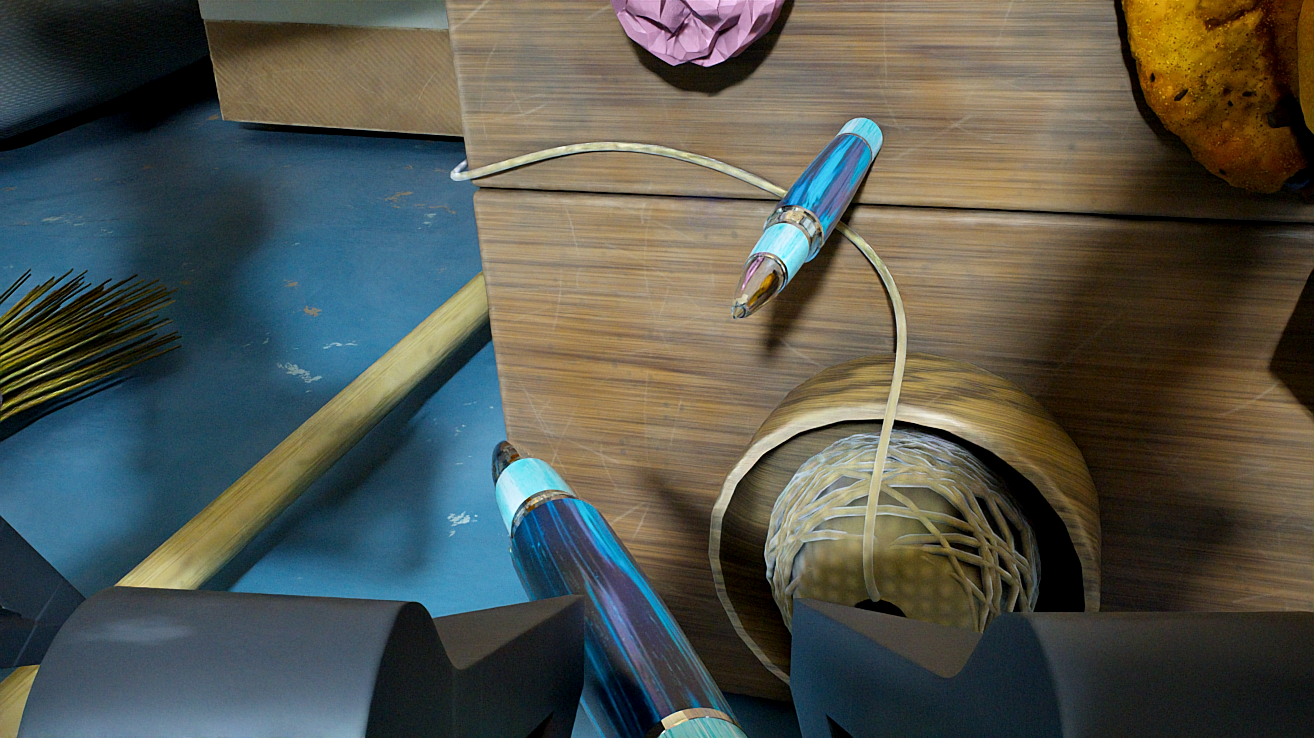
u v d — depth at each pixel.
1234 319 0.386
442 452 0.708
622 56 0.414
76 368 0.781
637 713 0.140
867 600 0.398
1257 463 0.402
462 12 0.425
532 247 0.454
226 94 1.242
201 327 0.883
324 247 1.002
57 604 0.254
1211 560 0.420
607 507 0.491
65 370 0.838
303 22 1.181
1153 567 0.428
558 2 0.413
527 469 0.212
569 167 0.436
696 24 0.361
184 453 0.728
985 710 0.088
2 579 0.241
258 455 0.720
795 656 0.148
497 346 0.477
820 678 0.136
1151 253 0.385
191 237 1.045
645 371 0.460
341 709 0.075
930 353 0.422
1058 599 0.424
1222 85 0.342
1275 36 0.334
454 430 0.728
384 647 0.078
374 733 0.077
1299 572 0.412
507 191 0.451
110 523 0.668
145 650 0.078
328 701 0.076
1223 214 0.374
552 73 0.424
